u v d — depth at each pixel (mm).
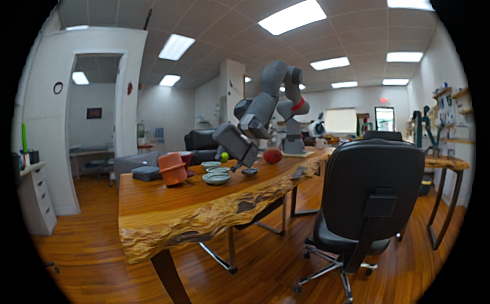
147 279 616
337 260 647
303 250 991
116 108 1438
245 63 4251
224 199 379
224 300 573
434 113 1519
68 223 753
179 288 292
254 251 1046
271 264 884
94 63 2389
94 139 2807
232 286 690
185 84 5882
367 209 325
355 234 378
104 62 2580
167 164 432
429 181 1021
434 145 1018
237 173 630
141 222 232
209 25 2328
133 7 1311
